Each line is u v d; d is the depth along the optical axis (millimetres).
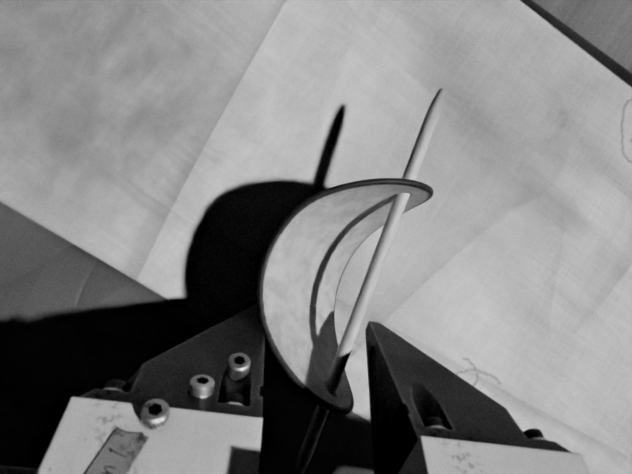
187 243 201
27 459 191
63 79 200
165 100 203
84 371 195
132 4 204
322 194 156
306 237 172
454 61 215
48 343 194
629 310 217
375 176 210
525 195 215
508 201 215
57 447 100
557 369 213
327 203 162
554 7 238
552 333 214
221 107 205
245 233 204
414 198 173
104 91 201
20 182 197
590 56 221
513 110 217
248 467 105
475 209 213
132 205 200
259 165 206
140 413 109
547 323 214
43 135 198
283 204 206
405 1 214
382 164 210
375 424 157
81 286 196
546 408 212
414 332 208
